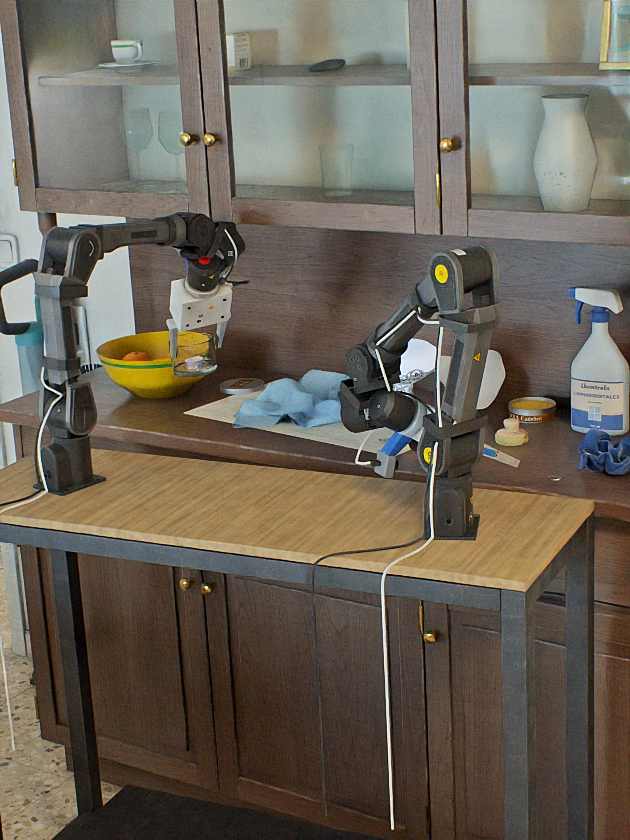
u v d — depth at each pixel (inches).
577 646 98.62
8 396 154.49
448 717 111.55
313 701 118.31
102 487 104.10
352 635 114.45
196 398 127.34
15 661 161.92
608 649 103.09
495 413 118.92
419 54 103.28
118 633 128.02
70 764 138.85
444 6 101.34
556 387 119.46
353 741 117.20
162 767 129.38
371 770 117.01
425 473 106.21
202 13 111.89
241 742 124.01
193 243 108.80
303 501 99.38
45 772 139.21
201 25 112.22
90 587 128.35
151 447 121.42
